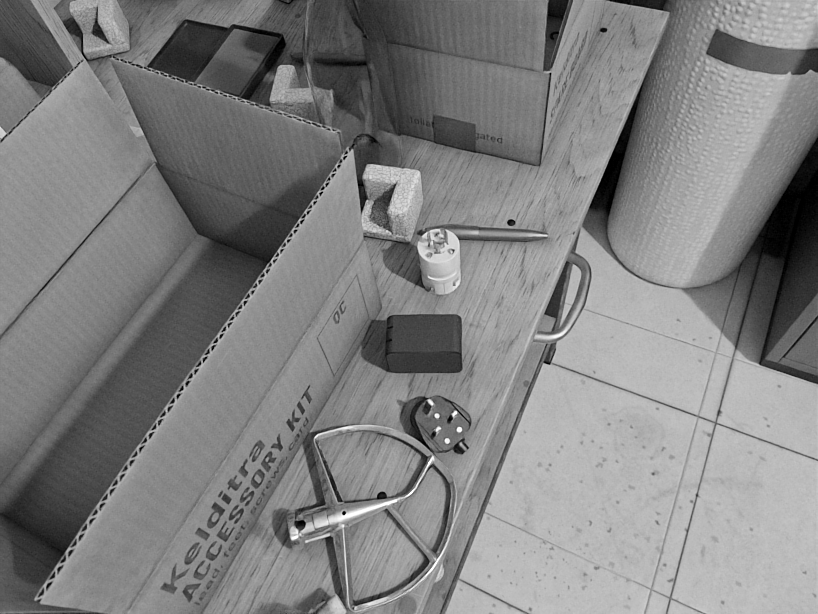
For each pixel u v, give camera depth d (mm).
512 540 1341
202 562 492
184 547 459
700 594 1257
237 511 514
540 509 1365
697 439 1399
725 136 1165
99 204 582
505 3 557
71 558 334
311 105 737
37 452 606
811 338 1298
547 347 1328
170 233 675
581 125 732
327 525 526
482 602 1292
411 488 554
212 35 881
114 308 642
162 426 365
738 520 1313
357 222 513
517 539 1341
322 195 432
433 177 721
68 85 522
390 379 606
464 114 690
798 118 1118
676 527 1319
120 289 640
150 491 384
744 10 985
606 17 813
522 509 1368
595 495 1366
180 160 595
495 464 1209
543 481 1392
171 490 408
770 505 1320
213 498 471
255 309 409
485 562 1327
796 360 1373
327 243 473
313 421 587
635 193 1428
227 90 807
